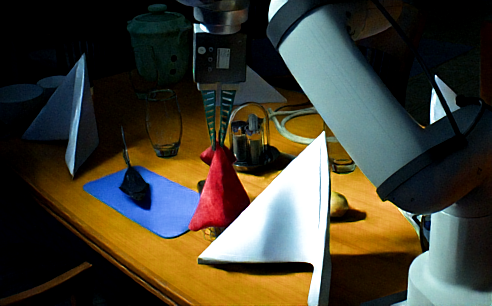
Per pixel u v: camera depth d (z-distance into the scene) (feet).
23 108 4.654
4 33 8.479
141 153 4.322
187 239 3.229
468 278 2.162
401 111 1.914
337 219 3.447
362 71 1.957
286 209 2.965
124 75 6.111
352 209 3.555
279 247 2.929
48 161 4.121
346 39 2.009
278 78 7.125
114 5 9.838
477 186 2.128
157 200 3.631
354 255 3.078
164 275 2.882
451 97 3.771
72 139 4.033
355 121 1.938
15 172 3.927
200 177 3.975
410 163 1.846
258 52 16.146
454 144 1.915
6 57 8.577
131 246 3.130
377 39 6.921
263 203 2.972
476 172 1.961
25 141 4.440
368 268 2.956
